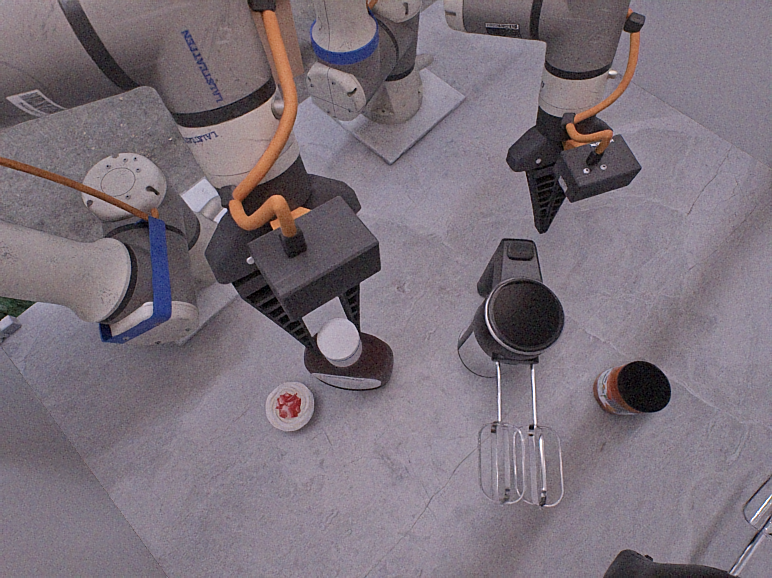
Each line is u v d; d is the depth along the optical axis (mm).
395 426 599
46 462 518
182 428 597
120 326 443
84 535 474
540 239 704
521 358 474
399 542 549
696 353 637
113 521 533
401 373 625
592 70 391
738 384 621
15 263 349
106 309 420
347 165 755
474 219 717
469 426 599
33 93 199
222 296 656
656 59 768
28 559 393
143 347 638
